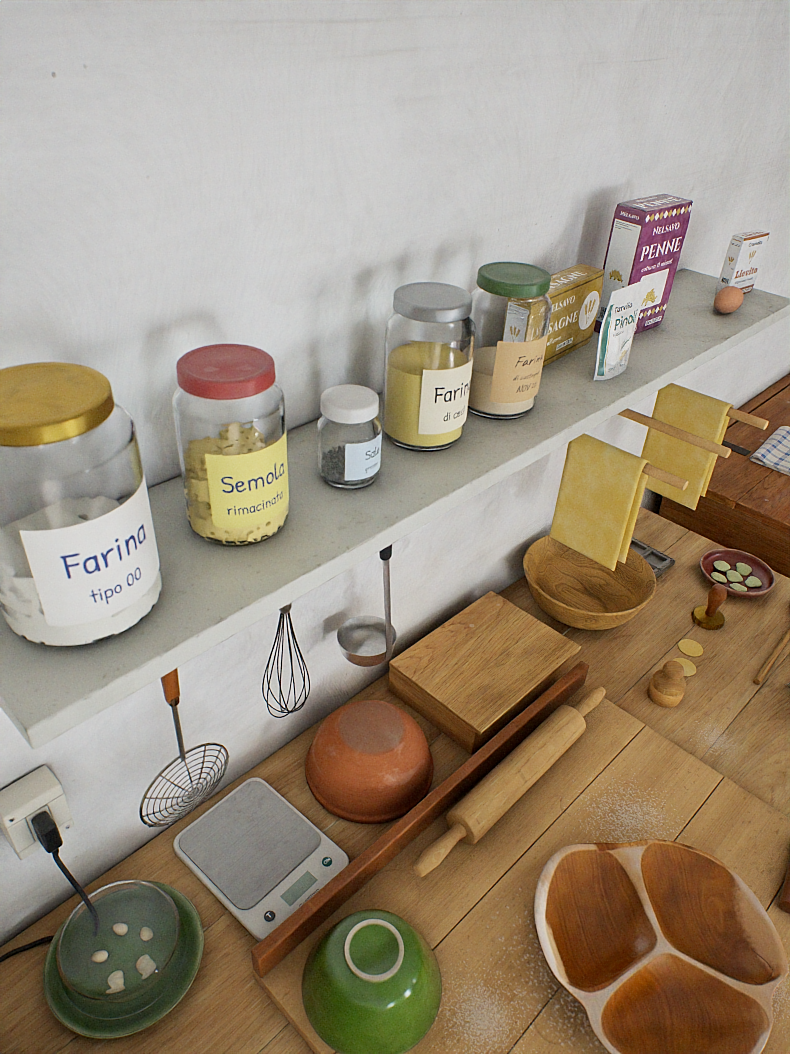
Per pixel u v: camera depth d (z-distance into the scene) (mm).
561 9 947
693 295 1381
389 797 1129
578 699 1326
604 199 1202
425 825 1107
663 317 1288
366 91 797
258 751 1209
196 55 658
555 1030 914
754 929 970
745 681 1407
